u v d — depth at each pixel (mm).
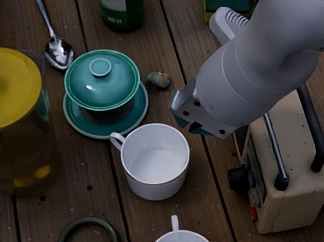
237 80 515
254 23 474
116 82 786
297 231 788
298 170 690
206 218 785
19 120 623
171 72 900
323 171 693
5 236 747
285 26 418
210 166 826
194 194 801
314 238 785
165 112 863
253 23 477
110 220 771
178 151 812
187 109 608
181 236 719
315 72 927
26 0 945
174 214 783
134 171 805
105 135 821
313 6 404
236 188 773
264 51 461
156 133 799
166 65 906
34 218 762
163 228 772
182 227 775
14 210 767
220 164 828
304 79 503
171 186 760
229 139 850
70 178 796
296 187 679
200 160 828
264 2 444
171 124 853
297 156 700
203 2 978
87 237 756
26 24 920
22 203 771
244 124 575
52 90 864
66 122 839
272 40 440
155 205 787
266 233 771
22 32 912
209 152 837
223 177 818
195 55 921
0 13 926
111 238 745
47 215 766
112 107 782
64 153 814
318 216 802
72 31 922
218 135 649
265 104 534
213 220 784
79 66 797
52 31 896
